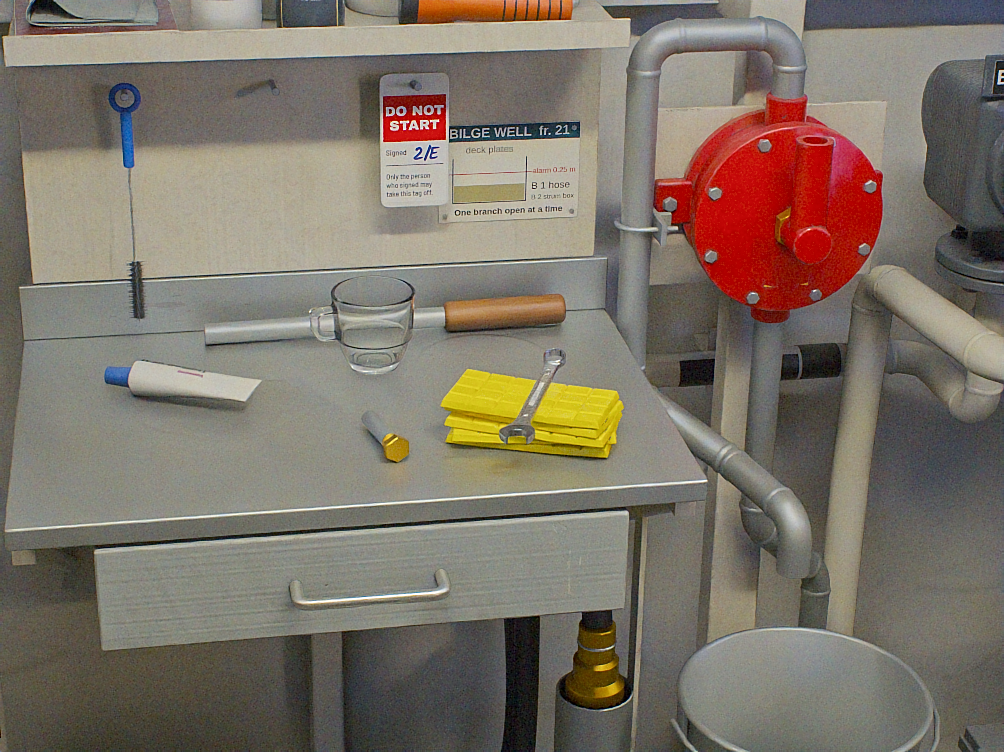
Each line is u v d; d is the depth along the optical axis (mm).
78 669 2515
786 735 2188
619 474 1772
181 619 1722
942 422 2602
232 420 1861
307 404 1896
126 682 2536
